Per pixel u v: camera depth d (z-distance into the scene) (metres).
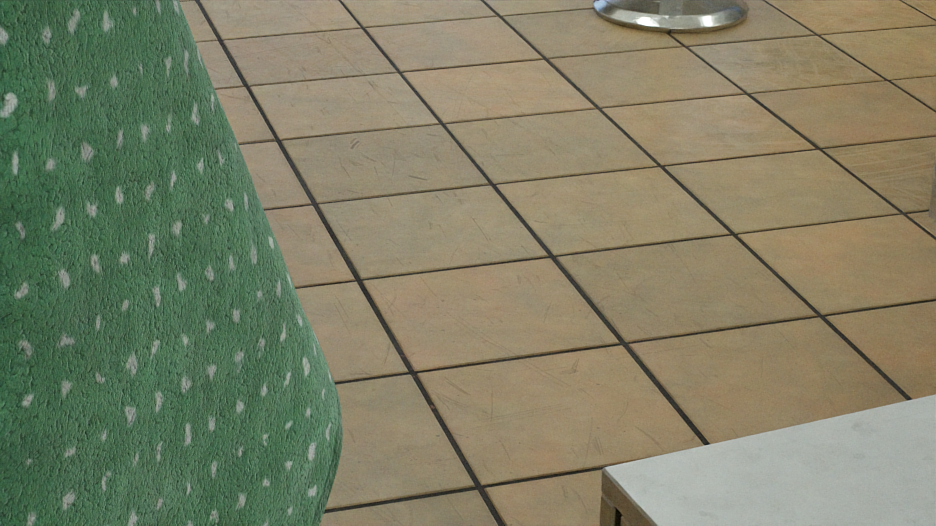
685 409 2.413
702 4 3.977
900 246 2.900
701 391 2.458
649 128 3.378
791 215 3.011
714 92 3.564
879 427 1.024
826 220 2.993
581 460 2.292
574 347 2.573
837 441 1.009
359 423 2.372
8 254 0.292
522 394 2.447
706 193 3.094
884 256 2.864
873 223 2.983
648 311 2.679
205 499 0.355
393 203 3.043
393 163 3.207
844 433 1.017
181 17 0.336
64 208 0.301
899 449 1.001
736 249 2.884
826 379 2.491
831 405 2.425
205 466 0.353
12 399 0.297
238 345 0.358
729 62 3.735
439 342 2.584
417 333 2.609
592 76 3.645
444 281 2.768
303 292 2.729
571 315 2.666
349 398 2.433
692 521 0.934
